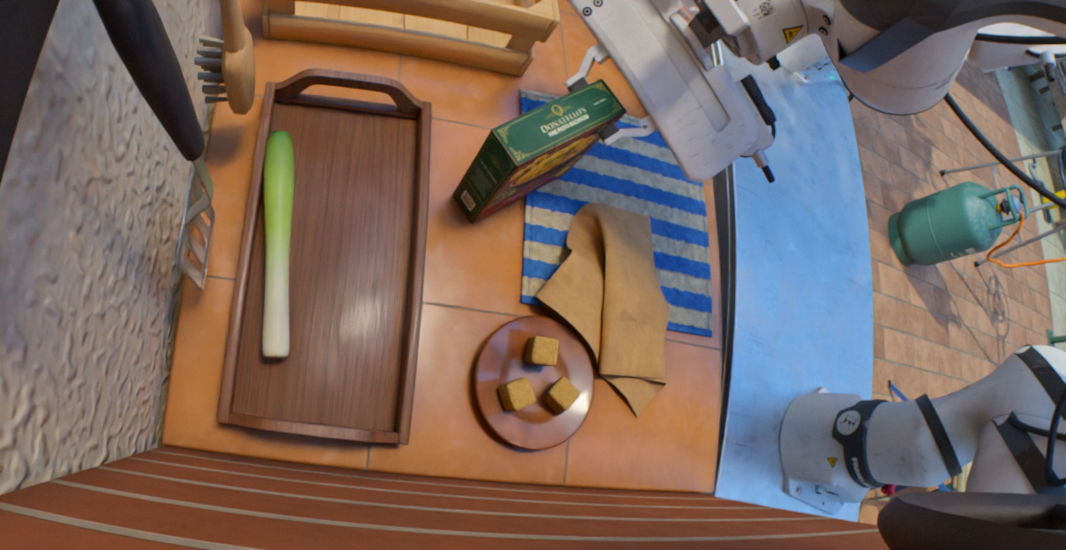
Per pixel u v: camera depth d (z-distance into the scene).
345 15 0.501
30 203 0.207
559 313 0.443
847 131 0.615
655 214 0.482
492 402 0.452
